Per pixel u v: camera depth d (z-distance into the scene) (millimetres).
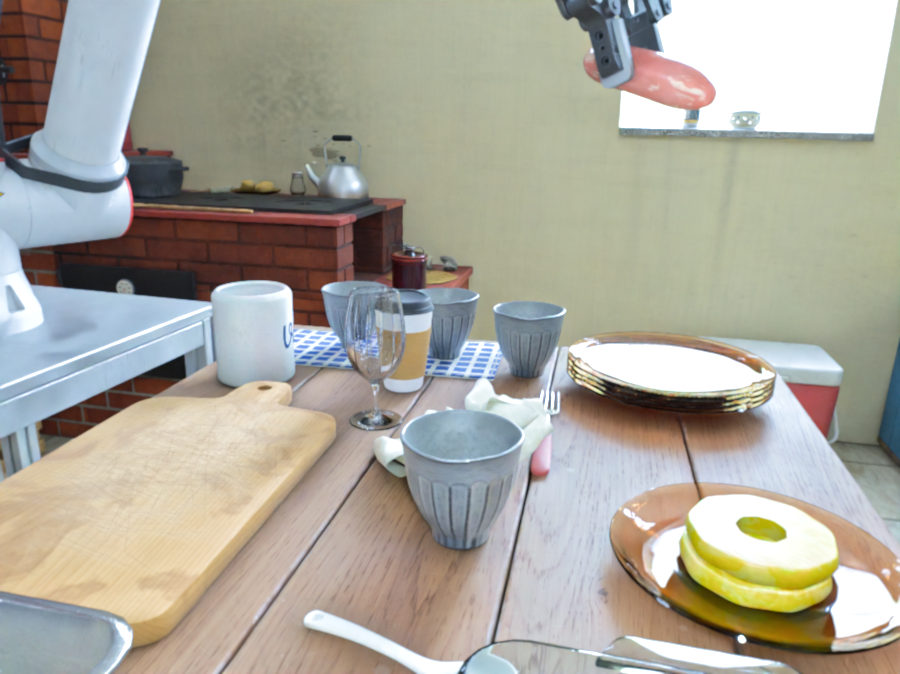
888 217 2267
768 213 2341
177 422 643
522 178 2481
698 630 411
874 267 2318
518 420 593
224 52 2582
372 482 577
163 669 372
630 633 408
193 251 2077
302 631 403
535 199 2492
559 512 537
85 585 412
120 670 371
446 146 2506
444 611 423
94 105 841
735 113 2330
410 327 745
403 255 2044
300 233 1989
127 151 2539
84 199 911
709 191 2362
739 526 474
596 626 413
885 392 2421
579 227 2487
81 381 796
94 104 840
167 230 2077
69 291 1092
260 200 2287
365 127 2549
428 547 488
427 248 2627
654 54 432
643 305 2515
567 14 427
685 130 2302
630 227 2449
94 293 1083
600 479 591
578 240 2500
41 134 888
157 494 516
